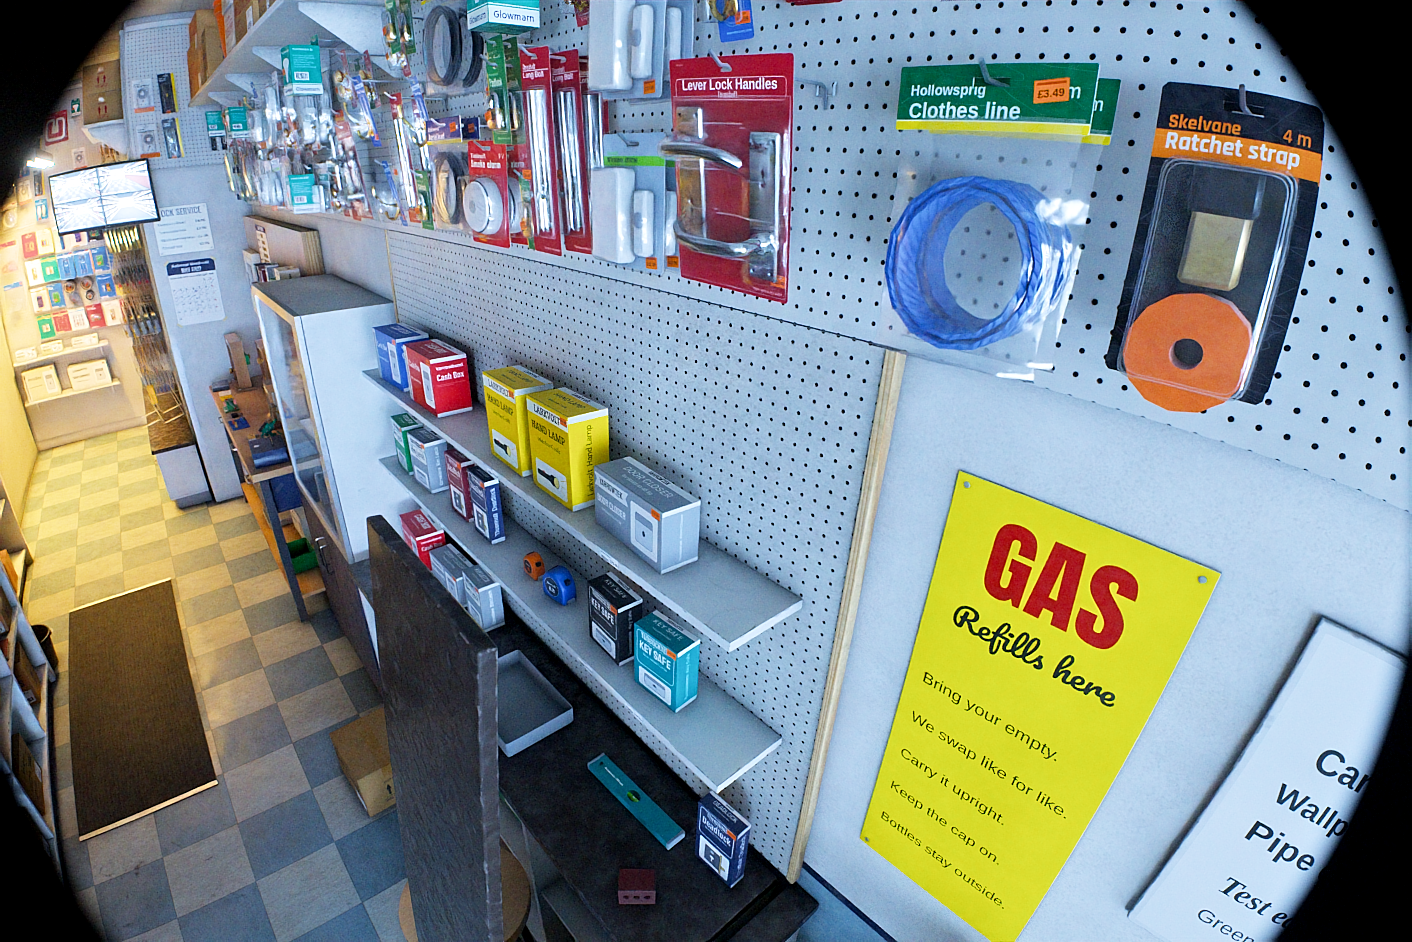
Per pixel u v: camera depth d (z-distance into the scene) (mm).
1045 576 737
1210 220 395
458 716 606
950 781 929
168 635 3166
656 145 816
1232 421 537
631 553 1140
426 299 1899
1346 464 471
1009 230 643
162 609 3353
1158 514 626
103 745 2481
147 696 2773
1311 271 455
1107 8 506
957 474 793
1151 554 638
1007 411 722
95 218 3312
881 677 984
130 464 4990
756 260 719
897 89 684
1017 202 463
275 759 2548
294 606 3470
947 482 807
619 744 1644
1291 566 540
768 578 1087
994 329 515
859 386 842
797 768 1176
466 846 678
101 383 5259
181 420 4632
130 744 2512
